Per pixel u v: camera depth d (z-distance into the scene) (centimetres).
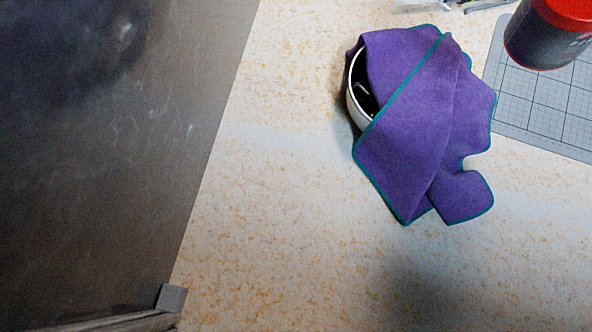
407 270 50.3
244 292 49.3
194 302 48.8
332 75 59.4
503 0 64.3
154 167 37.2
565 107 57.8
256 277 49.8
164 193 41.2
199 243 51.1
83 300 29.8
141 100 31.7
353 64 52.7
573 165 55.2
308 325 48.1
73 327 27.6
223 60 51.2
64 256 26.0
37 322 24.8
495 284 49.9
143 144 33.8
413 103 49.8
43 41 20.0
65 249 26.0
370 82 53.5
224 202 52.9
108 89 26.7
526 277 50.2
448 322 48.4
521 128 56.6
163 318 41.3
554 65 36.9
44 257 24.0
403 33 53.3
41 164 21.9
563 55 34.9
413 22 62.7
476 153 52.3
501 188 54.0
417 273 50.2
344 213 52.6
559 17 30.3
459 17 63.1
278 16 62.8
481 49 61.2
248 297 49.1
